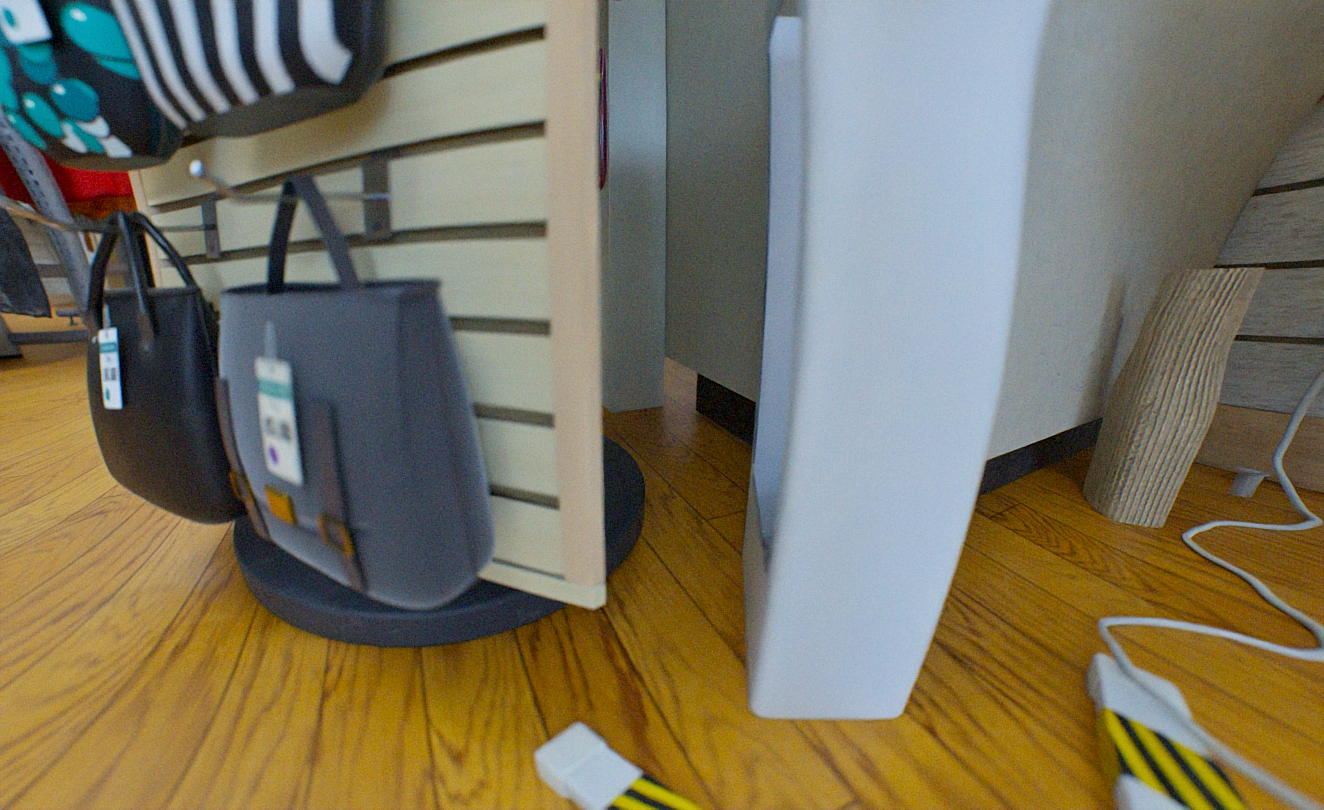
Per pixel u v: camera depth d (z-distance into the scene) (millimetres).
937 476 245
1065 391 521
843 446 248
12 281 1258
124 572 418
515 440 321
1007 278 212
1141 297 551
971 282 215
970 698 304
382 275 324
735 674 352
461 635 375
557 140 257
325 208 252
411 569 252
